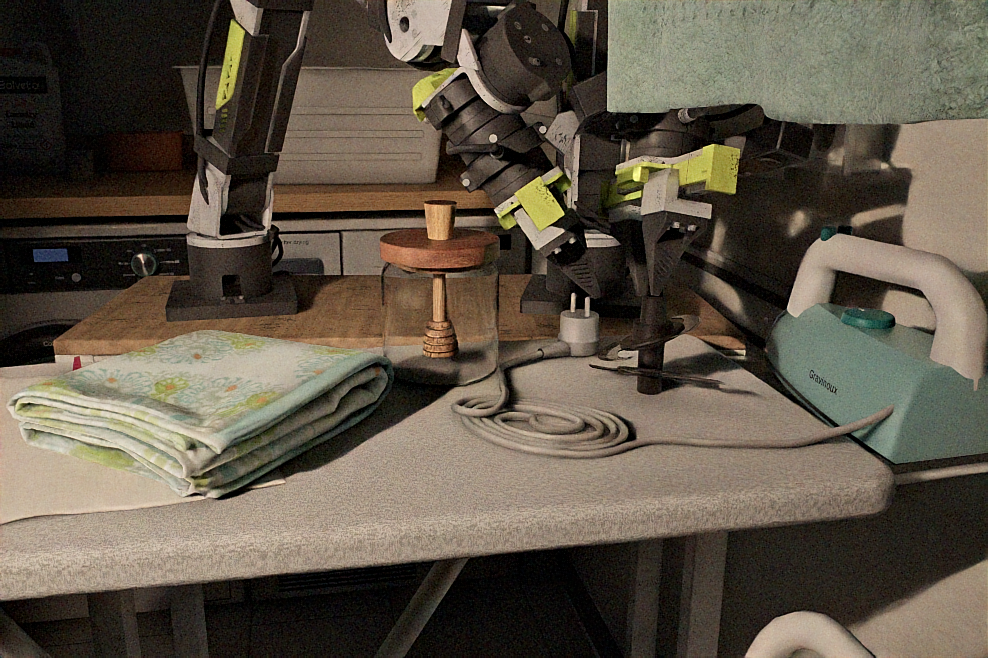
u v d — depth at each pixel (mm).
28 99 1899
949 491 783
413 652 1809
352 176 1809
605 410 693
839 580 958
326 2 2194
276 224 1739
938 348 630
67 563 481
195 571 495
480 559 2036
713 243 1222
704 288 1229
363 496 548
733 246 1165
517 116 692
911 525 836
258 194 997
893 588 866
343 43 2227
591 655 1806
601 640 1779
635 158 695
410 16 683
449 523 523
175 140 2012
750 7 293
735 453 616
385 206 1720
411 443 627
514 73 629
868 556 905
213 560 496
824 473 586
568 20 1830
